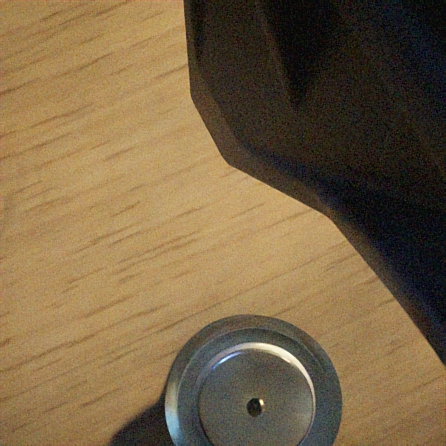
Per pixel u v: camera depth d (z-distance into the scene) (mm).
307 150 109
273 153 118
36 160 247
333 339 247
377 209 90
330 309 248
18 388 244
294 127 110
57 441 243
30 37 249
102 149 248
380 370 247
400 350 248
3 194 246
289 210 249
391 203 91
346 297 248
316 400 226
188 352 225
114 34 250
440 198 86
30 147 247
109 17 250
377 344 248
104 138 248
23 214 246
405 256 78
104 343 245
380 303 248
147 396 245
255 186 249
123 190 248
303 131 108
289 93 105
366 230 86
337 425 225
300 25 95
